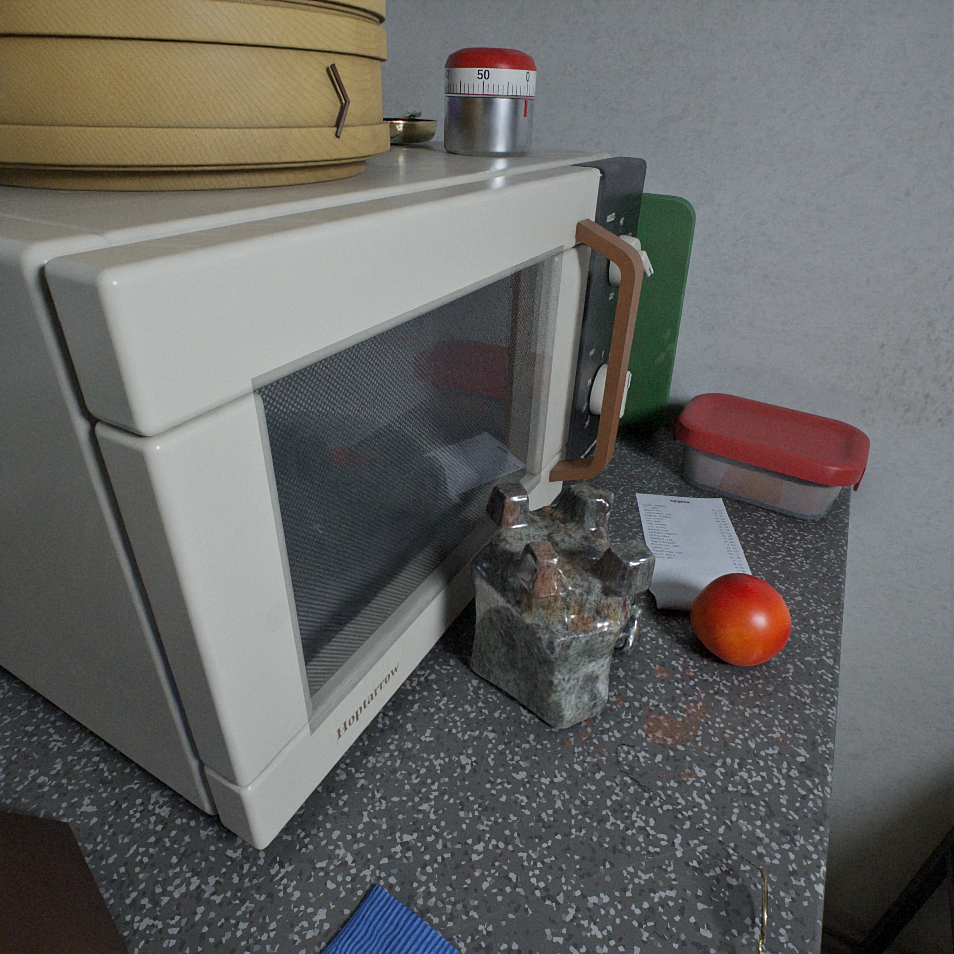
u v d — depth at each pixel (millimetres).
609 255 381
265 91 229
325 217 208
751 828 297
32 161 216
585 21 545
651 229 508
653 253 520
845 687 708
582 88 570
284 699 248
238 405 186
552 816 300
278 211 215
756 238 555
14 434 200
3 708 341
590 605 299
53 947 218
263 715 239
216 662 208
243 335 179
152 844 282
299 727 264
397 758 324
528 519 332
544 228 342
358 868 277
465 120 409
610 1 529
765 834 295
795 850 289
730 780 318
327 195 239
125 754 300
